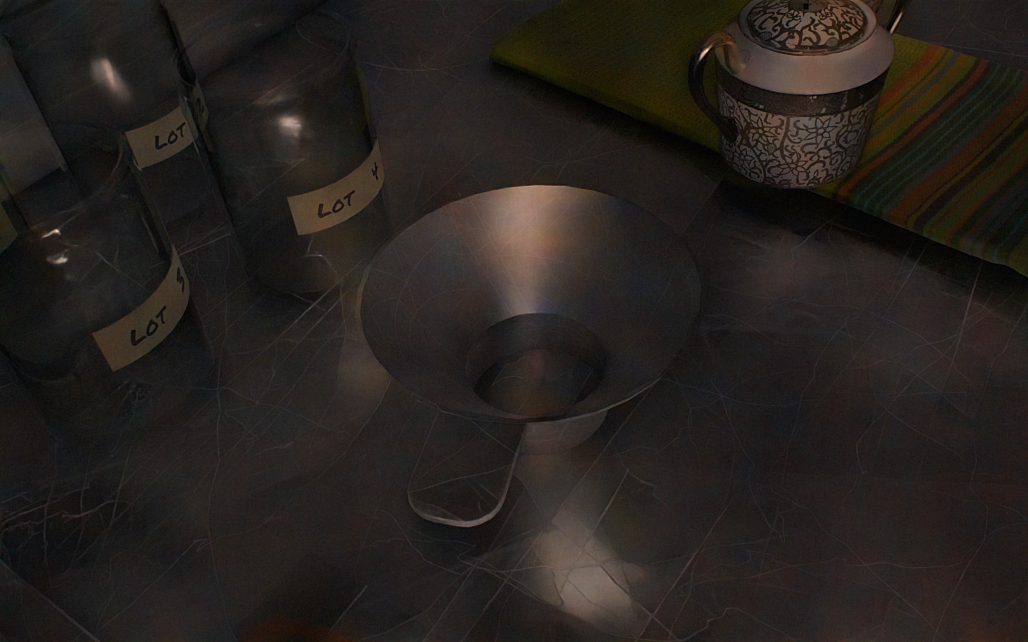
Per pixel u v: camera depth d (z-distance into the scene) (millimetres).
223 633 345
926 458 375
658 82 567
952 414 390
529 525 368
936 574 340
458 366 395
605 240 407
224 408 425
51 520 388
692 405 404
